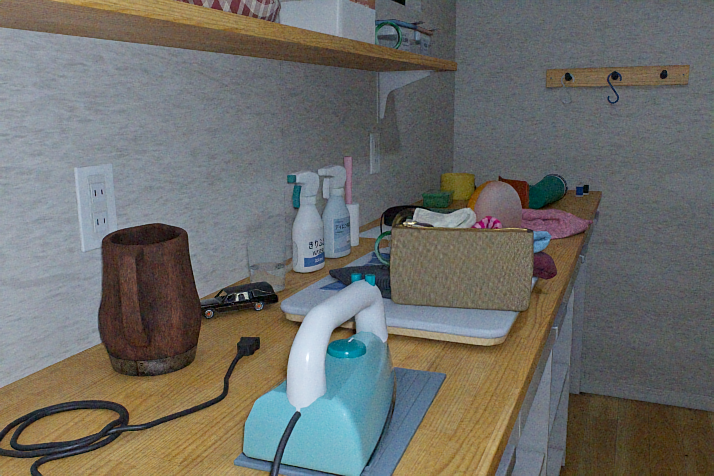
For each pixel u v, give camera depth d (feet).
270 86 4.488
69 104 2.912
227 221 4.116
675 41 7.836
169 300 2.731
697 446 7.560
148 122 3.391
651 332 8.543
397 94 6.860
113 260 2.686
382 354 2.391
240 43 3.339
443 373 2.712
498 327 2.997
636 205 8.335
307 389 1.903
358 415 1.947
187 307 2.791
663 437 7.772
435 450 2.146
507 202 5.074
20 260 2.730
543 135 8.624
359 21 4.387
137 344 2.660
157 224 3.003
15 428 2.327
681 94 7.912
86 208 3.016
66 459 2.117
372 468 2.000
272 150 4.569
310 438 1.912
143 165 3.377
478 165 9.033
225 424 2.339
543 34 8.399
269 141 4.524
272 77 4.505
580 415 8.342
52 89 2.822
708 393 8.406
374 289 2.387
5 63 2.605
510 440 2.949
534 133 8.665
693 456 7.348
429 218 4.253
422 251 3.269
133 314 2.574
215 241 4.010
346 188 5.238
